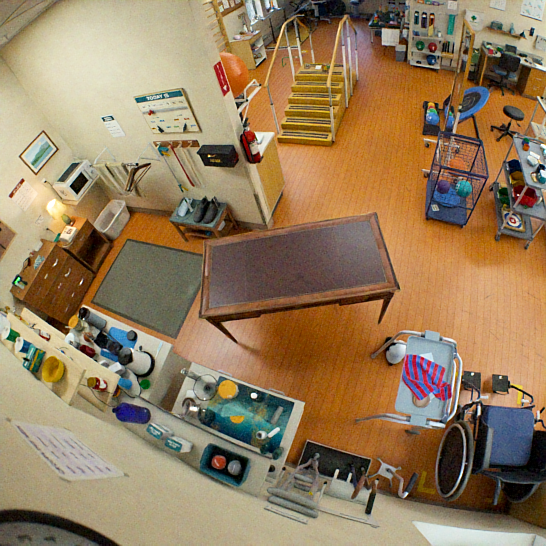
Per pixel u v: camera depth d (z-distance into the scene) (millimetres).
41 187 2828
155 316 3069
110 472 721
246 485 1104
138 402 1370
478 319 2392
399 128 3847
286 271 2139
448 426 2034
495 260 2618
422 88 4360
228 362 2682
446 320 2462
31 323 2150
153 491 740
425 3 3561
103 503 527
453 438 1791
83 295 3431
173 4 1275
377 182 3391
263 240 2312
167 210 3690
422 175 3329
